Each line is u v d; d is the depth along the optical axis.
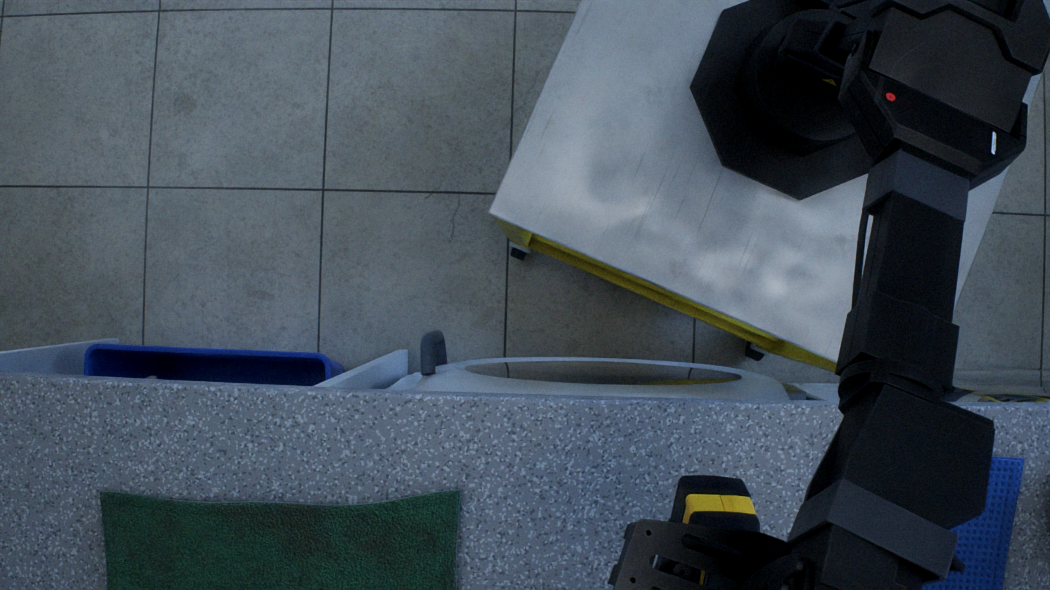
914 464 0.371
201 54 1.660
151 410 0.749
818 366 1.235
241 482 0.749
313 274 1.660
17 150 1.660
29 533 0.749
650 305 1.660
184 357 1.653
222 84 1.660
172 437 0.749
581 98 0.926
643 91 0.926
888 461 0.370
